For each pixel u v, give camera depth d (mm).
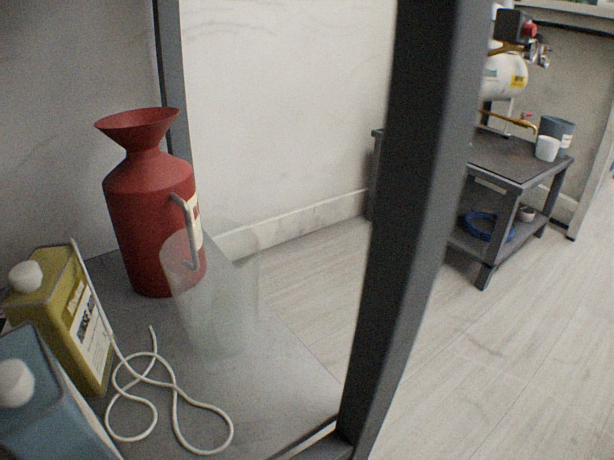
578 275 861
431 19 139
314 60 786
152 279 495
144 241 458
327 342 681
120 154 624
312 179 964
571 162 874
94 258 599
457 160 180
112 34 511
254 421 352
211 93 681
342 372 617
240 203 856
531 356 626
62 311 295
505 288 820
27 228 564
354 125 964
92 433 222
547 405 522
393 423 523
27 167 521
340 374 613
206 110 692
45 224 585
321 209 1021
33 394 189
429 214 186
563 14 805
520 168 738
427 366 624
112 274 562
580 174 995
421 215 185
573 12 767
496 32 641
